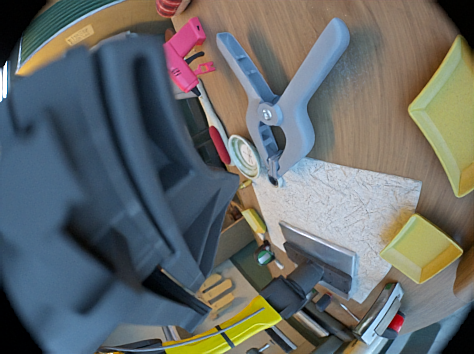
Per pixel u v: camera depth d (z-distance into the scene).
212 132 0.372
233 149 0.348
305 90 0.125
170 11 0.179
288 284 0.282
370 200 0.149
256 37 0.154
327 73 0.109
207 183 0.081
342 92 0.121
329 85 0.128
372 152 0.125
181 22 0.244
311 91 0.126
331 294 0.334
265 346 0.455
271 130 0.229
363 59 0.084
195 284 0.064
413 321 0.092
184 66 0.225
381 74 0.079
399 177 0.106
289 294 0.246
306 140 0.164
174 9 0.175
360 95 0.107
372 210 0.151
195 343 0.153
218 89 0.297
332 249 0.238
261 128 0.224
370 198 0.148
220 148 0.383
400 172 0.104
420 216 0.082
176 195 0.060
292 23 0.109
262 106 0.173
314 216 0.258
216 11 0.162
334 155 0.170
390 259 0.127
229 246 1.281
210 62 0.255
